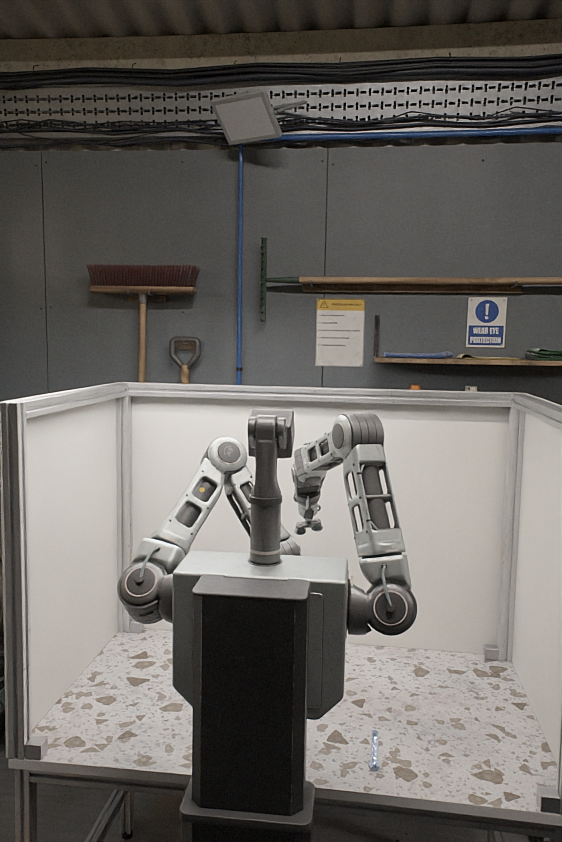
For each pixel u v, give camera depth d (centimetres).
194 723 120.9
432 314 282.5
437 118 278.4
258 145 282.1
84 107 294.1
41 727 177.6
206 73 280.2
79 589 201.4
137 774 161.1
